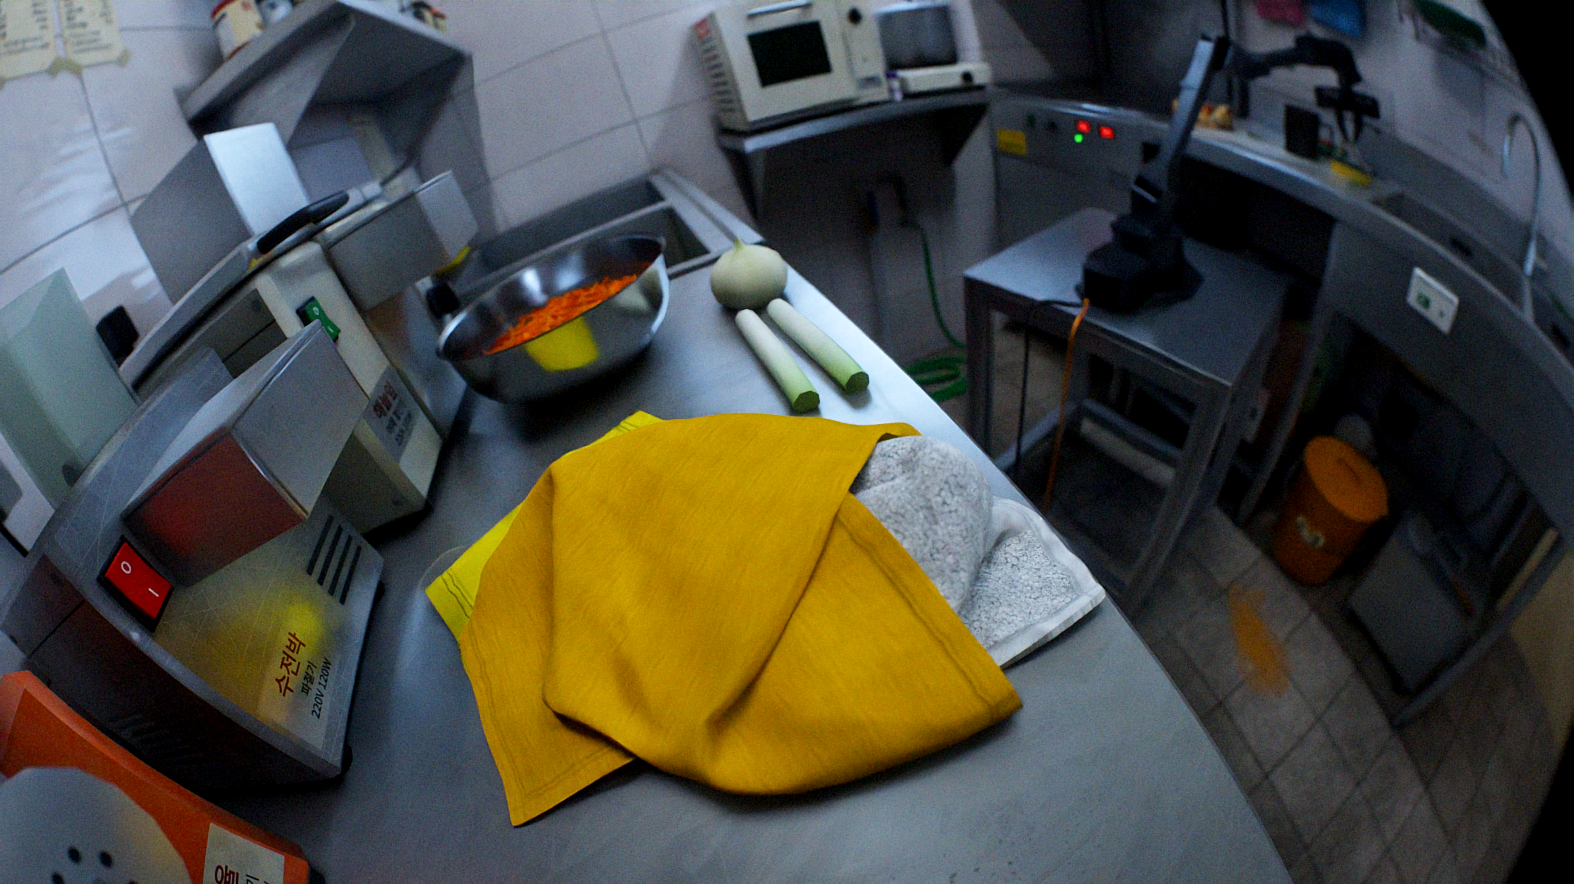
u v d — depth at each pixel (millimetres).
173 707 143
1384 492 554
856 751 156
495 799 197
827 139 1279
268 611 203
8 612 79
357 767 220
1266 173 541
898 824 155
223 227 259
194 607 155
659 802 184
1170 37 864
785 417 282
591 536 240
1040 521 221
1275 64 353
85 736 76
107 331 223
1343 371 816
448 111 1003
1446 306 244
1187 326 569
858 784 171
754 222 1388
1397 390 511
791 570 189
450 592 291
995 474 257
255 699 171
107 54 151
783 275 449
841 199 1396
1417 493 478
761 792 160
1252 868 86
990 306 809
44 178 125
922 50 968
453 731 229
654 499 249
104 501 117
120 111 204
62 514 92
